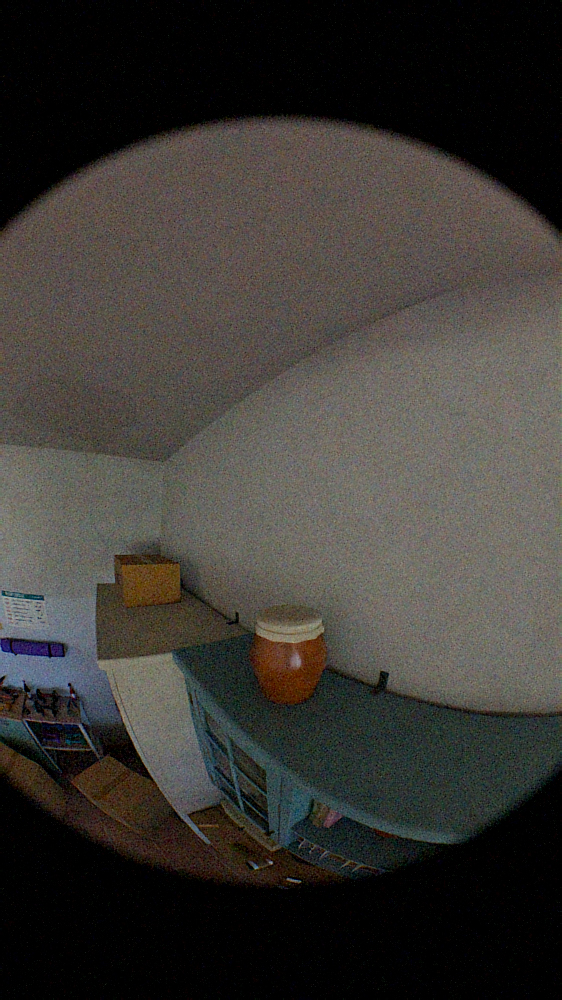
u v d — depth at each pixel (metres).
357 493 0.536
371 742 0.247
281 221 0.228
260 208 0.194
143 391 0.834
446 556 0.371
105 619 0.710
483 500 0.325
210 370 0.750
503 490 0.296
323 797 0.143
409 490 0.441
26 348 0.371
